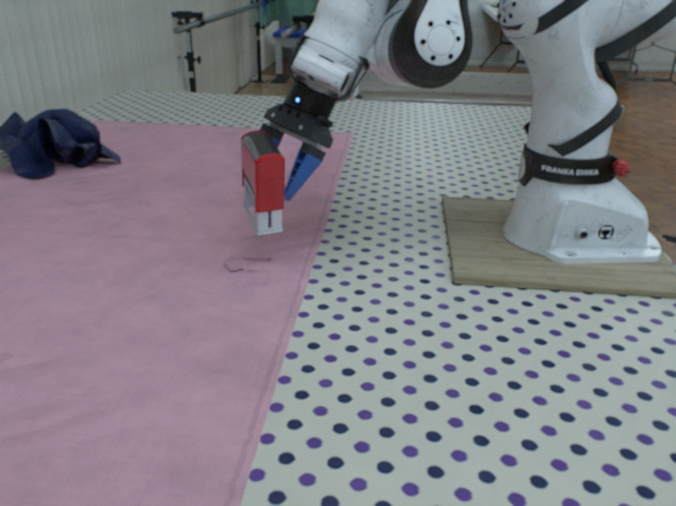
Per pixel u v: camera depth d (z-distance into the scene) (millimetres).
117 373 633
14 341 681
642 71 7681
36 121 1237
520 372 652
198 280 817
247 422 571
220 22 5141
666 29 802
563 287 811
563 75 794
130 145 1378
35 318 724
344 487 505
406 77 739
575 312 766
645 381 643
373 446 548
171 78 4111
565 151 835
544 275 831
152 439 549
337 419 579
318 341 695
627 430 576
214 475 513
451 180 1214
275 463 527
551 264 862
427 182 1200
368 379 635
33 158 1195
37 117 1238
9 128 1273
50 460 525
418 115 1712
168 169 1230
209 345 682
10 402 589
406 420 580
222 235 949
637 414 596
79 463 522
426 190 1158
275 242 931
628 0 758
